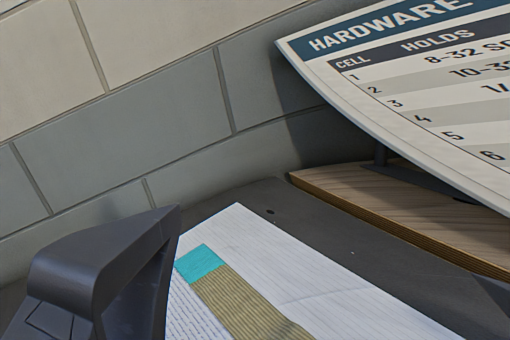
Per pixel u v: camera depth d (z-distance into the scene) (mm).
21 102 488
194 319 444
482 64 452
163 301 97
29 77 474
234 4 464
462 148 444
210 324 437
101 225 97
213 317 441
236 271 471
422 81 452
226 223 533
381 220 510
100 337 65
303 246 481
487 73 450
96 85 491
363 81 456
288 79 521
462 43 455
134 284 98
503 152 442
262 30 484
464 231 490
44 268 74
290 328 412
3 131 504
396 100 452
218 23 473
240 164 579
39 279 73
